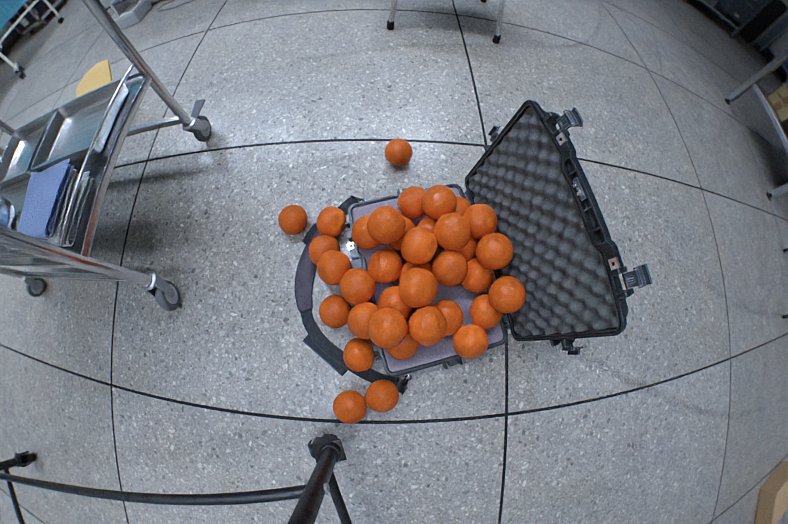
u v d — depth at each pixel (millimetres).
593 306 328
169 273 586
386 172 653
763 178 785
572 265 356
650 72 844
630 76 814
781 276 653
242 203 628
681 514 452
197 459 494
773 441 478
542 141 354
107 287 570
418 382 554
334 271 499
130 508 439
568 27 858
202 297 577
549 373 562
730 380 551
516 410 544
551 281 405
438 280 493
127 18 798
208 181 640
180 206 624
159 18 845
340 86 714
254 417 526
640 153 715
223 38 776
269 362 553
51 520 372
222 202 628
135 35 822
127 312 560
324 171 650
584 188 305
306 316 574
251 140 668
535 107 345
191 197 630
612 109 751
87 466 451
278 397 538
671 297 609
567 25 862
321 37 767
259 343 561
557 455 519
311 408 536
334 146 667
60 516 385
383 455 519
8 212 296
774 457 458
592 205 299
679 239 652
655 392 550
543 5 890
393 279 505
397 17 802
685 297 610
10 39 1051
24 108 757
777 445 470
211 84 719
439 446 525
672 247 644
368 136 675
